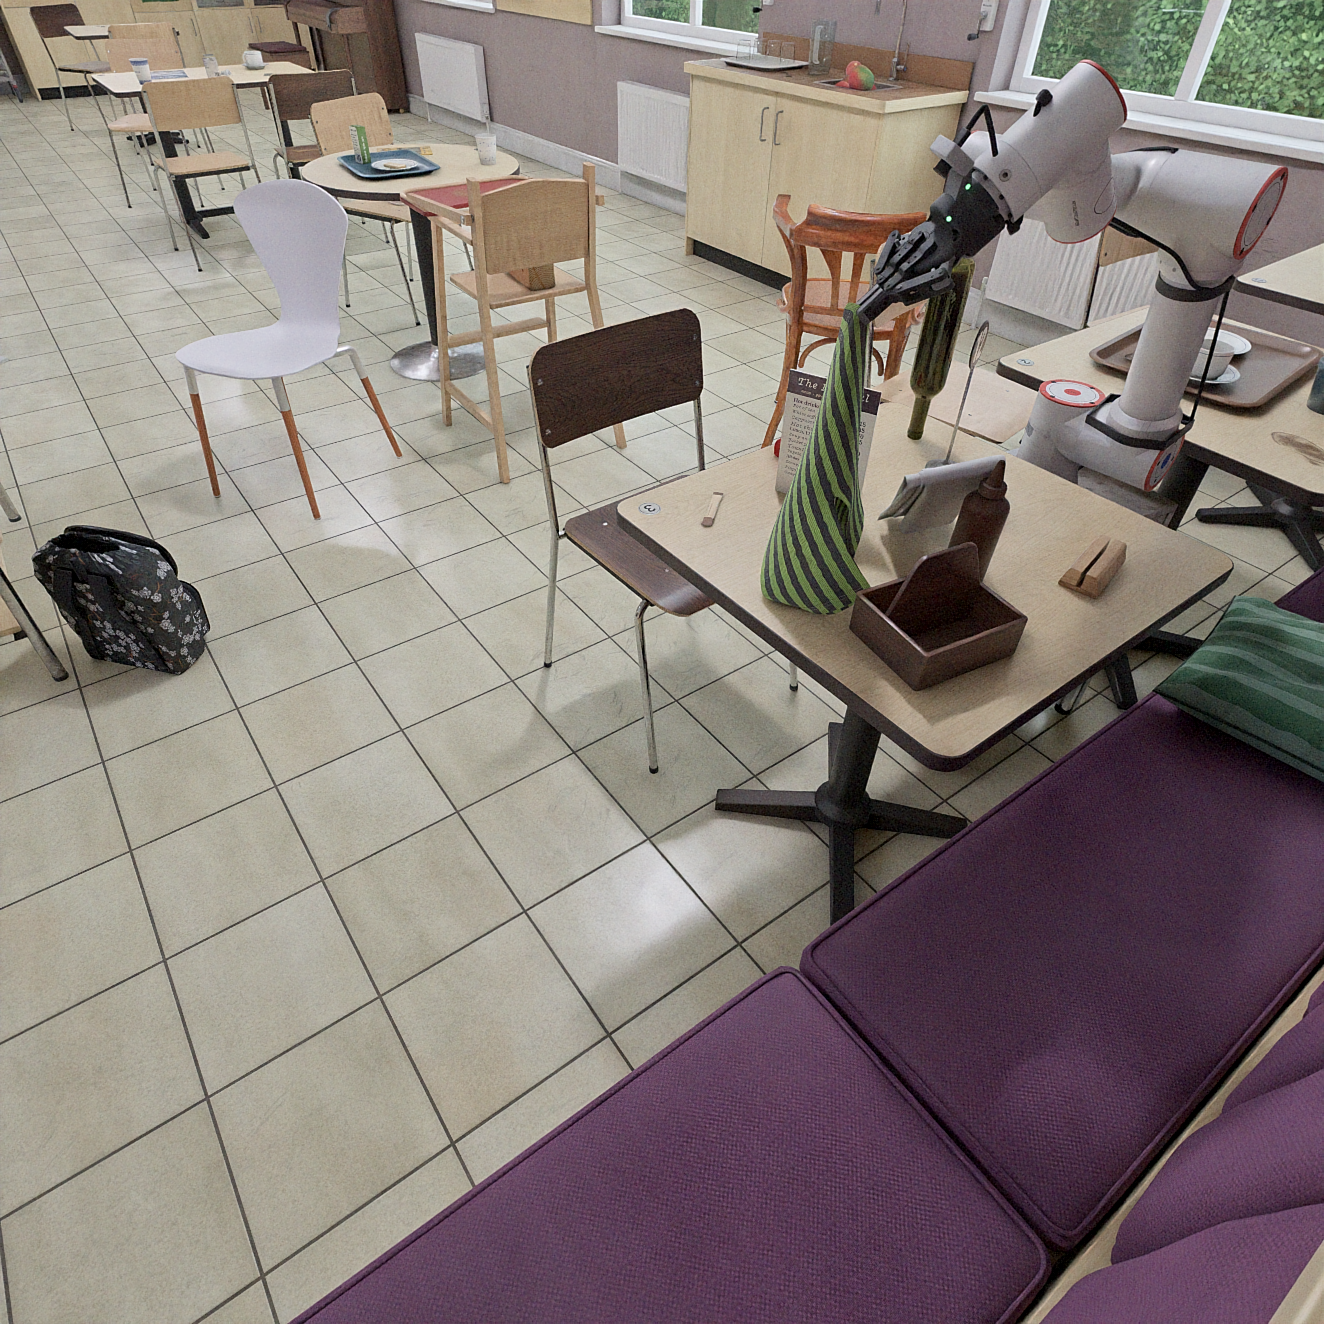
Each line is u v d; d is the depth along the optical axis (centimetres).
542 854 174.6
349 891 167.5
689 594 168.2
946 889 117.2
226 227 506.4
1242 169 114.0
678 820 181.5
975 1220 88.0
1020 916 113.2
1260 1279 52.9
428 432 313.2
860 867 173.1
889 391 239.5
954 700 104.3
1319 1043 81.7
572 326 393.9
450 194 277.0
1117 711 207.9
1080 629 115.0
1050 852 121.9
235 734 198.6
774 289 435.6
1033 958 108.6
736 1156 91.7
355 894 167.0
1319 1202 59.1
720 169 428.2
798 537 111.6
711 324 397.9
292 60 744.9
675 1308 81.8
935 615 111.5
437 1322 80.4
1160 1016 103.7
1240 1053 102.4
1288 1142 66.5
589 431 179.0
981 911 113.9
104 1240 123.4
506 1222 86.7
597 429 180.2
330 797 185.0
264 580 243.8
